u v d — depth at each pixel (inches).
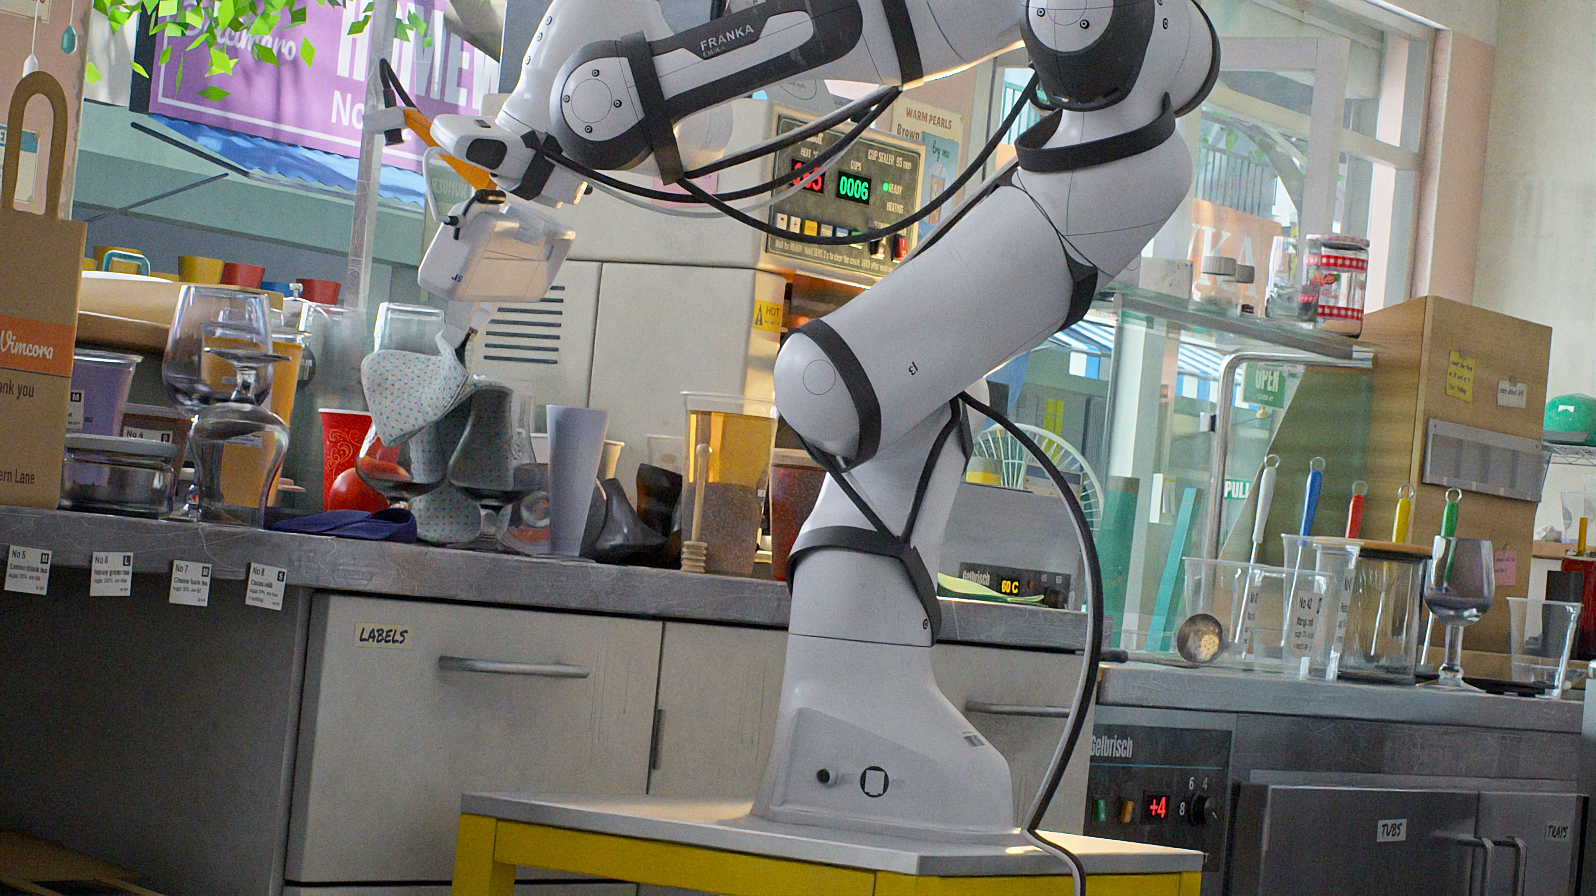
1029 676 155.54
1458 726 188.22
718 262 155.07
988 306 122.25
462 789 126.66
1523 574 231.19
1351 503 216.51
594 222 158.26
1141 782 166.45
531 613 129.04
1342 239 216.01
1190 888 127.85
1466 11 452.13
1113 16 119.52
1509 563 229.35
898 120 355.46
